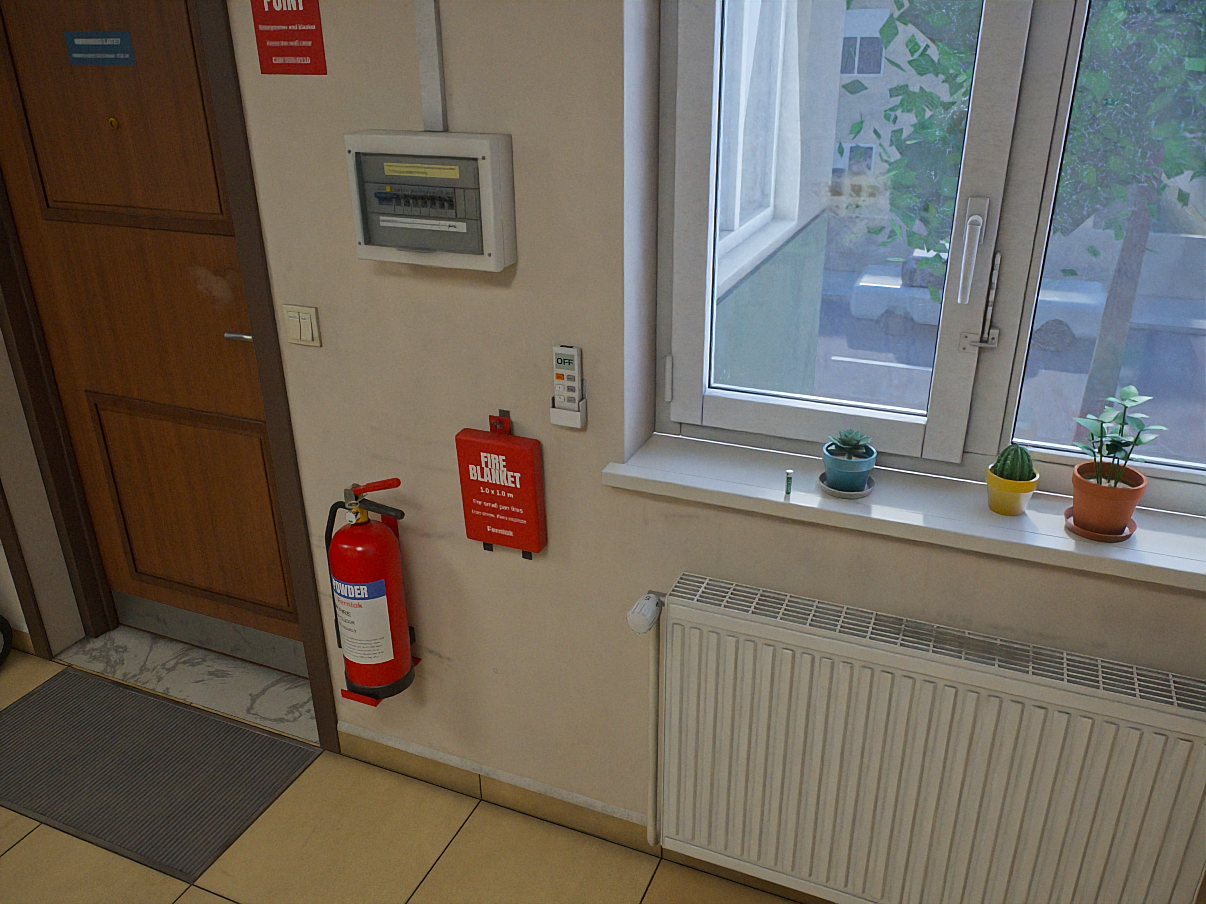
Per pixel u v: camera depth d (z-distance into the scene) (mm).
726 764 1804
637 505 1822
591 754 2121
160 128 2170
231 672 2773
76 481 2769
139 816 2273
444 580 2095
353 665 2063
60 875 2117
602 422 1782
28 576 2725
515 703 2153
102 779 2386
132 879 2105
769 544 1741
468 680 2185
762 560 1759
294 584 2275
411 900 2046
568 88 1565
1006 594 1599
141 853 2171
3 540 2690
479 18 1579
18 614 2830
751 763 1786
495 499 1890
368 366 1951
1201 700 1441
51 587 2813
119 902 2050
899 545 1641
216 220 2214
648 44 1594
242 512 2554
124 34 2109
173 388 2484
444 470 1976
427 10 1590
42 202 2404
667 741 1847
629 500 1824
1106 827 1541
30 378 2603
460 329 1828
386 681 2076
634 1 1514
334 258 1881
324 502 2150
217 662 2817
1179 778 1461
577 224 1650
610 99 1544
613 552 1886
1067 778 1535
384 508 1943
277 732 2536
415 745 2341
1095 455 1511
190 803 2309
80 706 2643
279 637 2698
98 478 2749
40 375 2629
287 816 2267
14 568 2722
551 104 1586
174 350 2430
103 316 2485
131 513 2742
